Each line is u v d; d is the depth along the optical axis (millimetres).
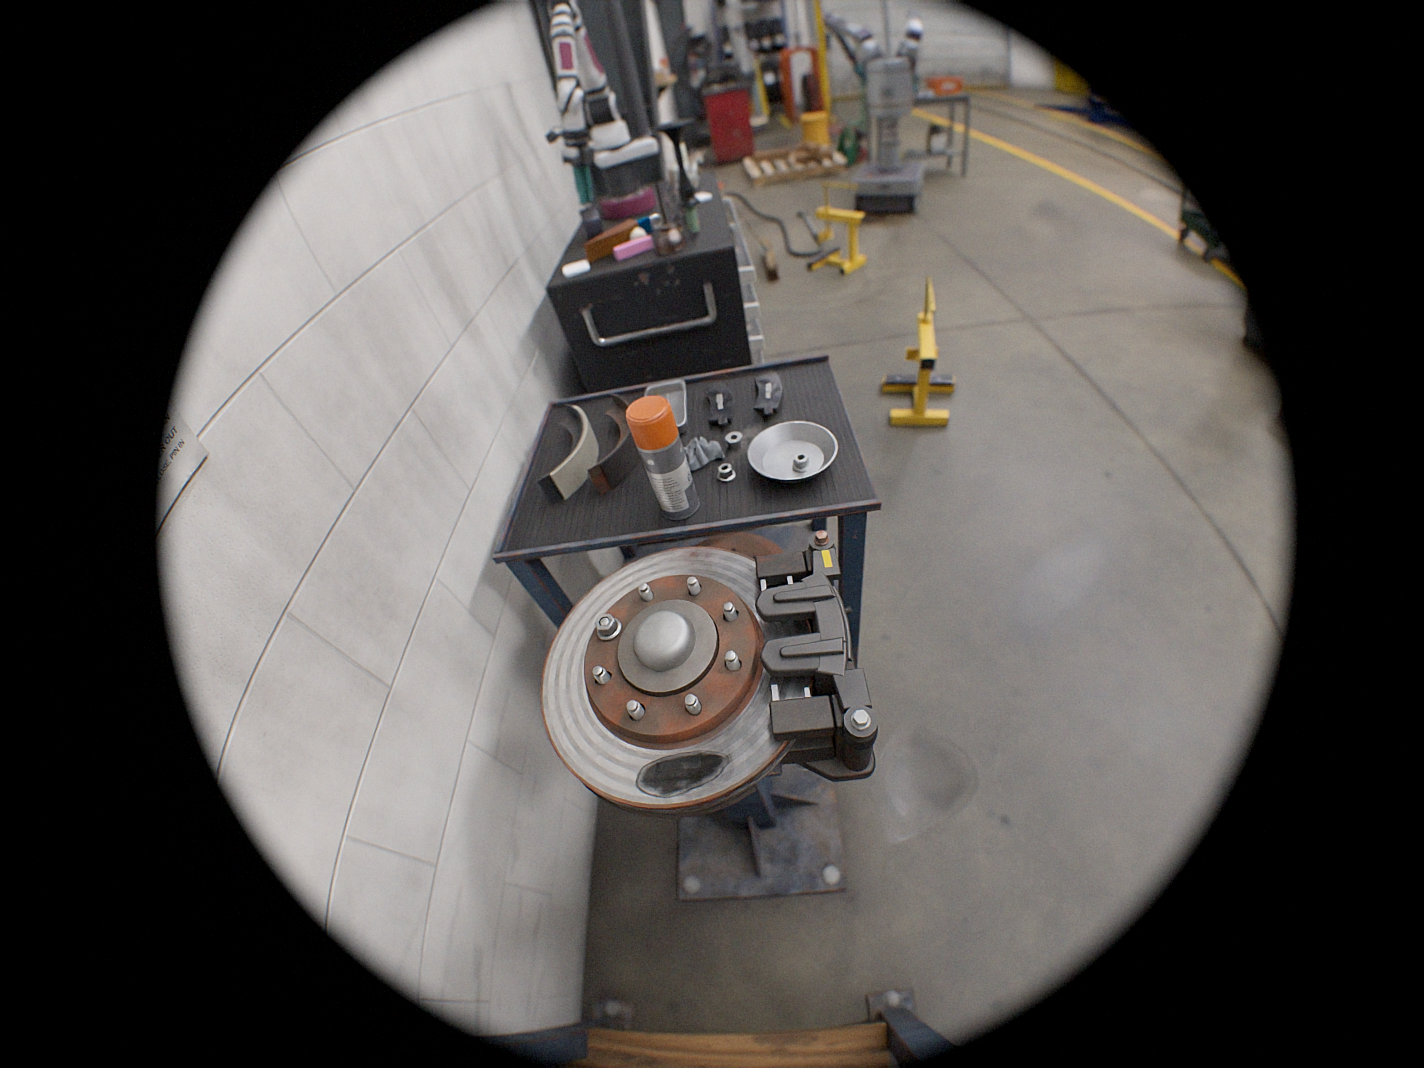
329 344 625
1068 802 1081
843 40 3645
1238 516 1489
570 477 882
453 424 909
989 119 6491
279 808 450
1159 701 1180
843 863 1088
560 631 648
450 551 854
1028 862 1017
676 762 510
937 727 1267
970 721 1260
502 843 849
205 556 424
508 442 1110
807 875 1083
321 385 607
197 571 411
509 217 1226
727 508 809
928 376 1904
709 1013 930
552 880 987
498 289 1137
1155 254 2880
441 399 879
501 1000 718
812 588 570
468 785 792
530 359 1274
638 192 1416
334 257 636
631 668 556
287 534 535
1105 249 2991
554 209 1561
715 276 1147
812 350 2621
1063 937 892
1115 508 1618
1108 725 1175
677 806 481
